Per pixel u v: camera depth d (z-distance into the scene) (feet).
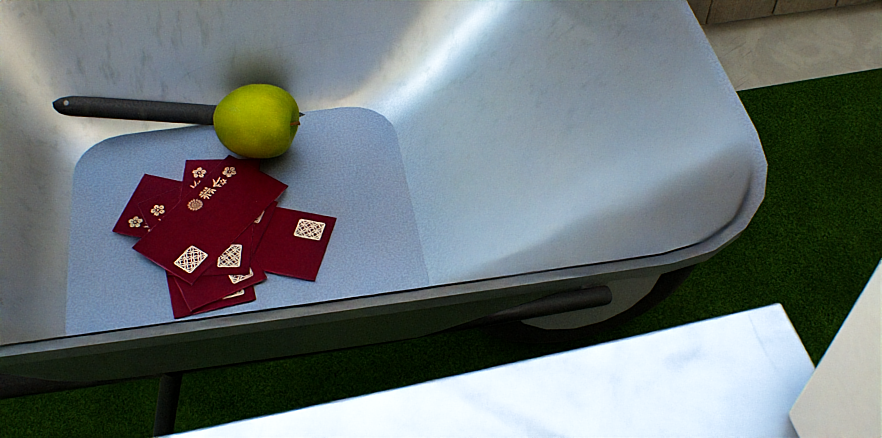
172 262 3.558
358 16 4.001
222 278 3.537
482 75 3.878
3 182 3.544
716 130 3.054
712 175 2.990
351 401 1.150
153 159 3.915
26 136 3.777
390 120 4.071
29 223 3.580
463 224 3.627
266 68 4.033
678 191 3.050
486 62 3.892
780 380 1.179
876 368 0.953
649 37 3.383
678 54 3.269
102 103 3.923
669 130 3.175
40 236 3.578
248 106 3.705
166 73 3.965
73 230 3.684
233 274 3.544
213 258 3.576
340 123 4.058
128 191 3.809
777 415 1.150
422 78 4.066
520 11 3.866
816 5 6.155
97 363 2.881
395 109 4.077
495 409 1.148
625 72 3.394
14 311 3.307
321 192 3.827
